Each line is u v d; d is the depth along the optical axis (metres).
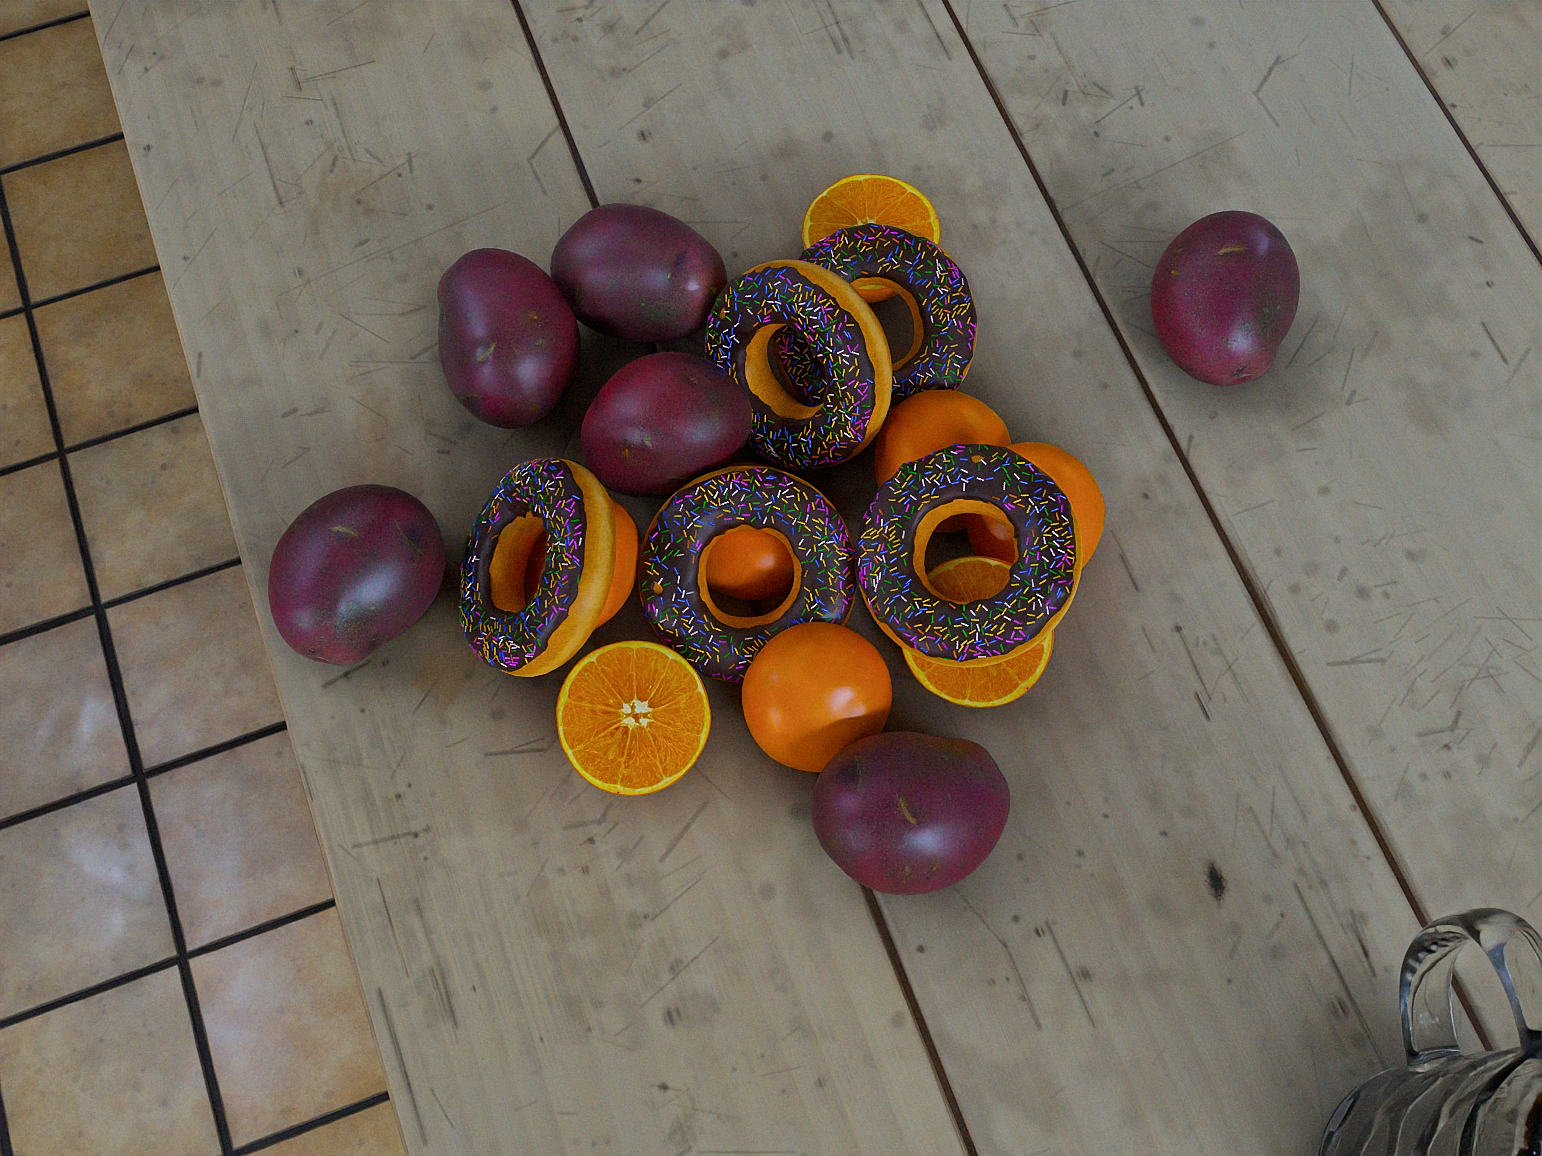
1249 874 0.719
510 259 0.757
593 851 0.723
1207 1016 0.697
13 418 1.760
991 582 0.723
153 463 1.740
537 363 0.747
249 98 0.873
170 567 1.696
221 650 1.662
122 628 1.671
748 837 0.725
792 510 0.717
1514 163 0.858
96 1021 1.527
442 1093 0.685
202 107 0.871
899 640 0.707
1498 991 0.701
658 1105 0.683
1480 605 0.766
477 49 0.885
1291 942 0.708
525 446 0.797
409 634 0.761
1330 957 0.706
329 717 0.746
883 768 0.672
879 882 0.673
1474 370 0.812
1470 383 0.810
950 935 0.709
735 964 0.705
